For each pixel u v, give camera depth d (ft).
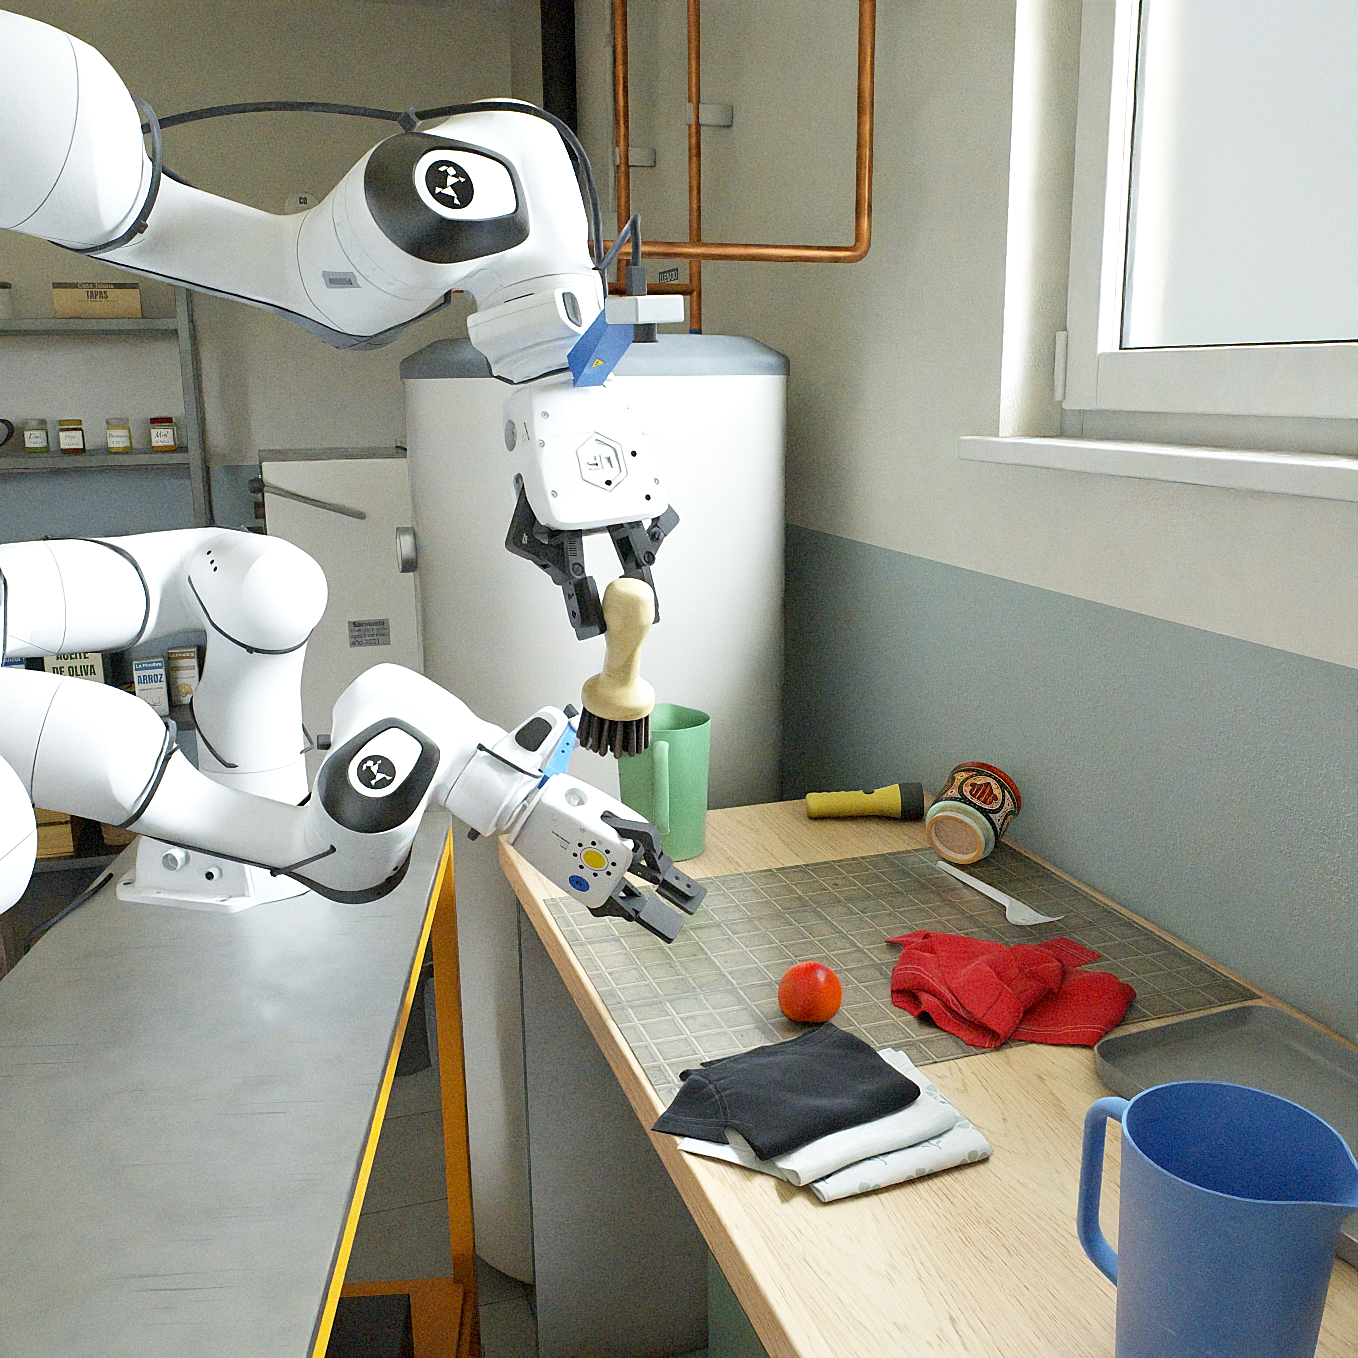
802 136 6.614
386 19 12.523
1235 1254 2.090
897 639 6.083
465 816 3.756
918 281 5.620
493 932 6.165
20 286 12.018
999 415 5.105
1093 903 4.593
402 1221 7.420
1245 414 4.133
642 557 2.939
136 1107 3.215
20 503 12.416
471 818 3.747
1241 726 3.968
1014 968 3.869
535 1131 5.653
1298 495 3.511
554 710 3.765
